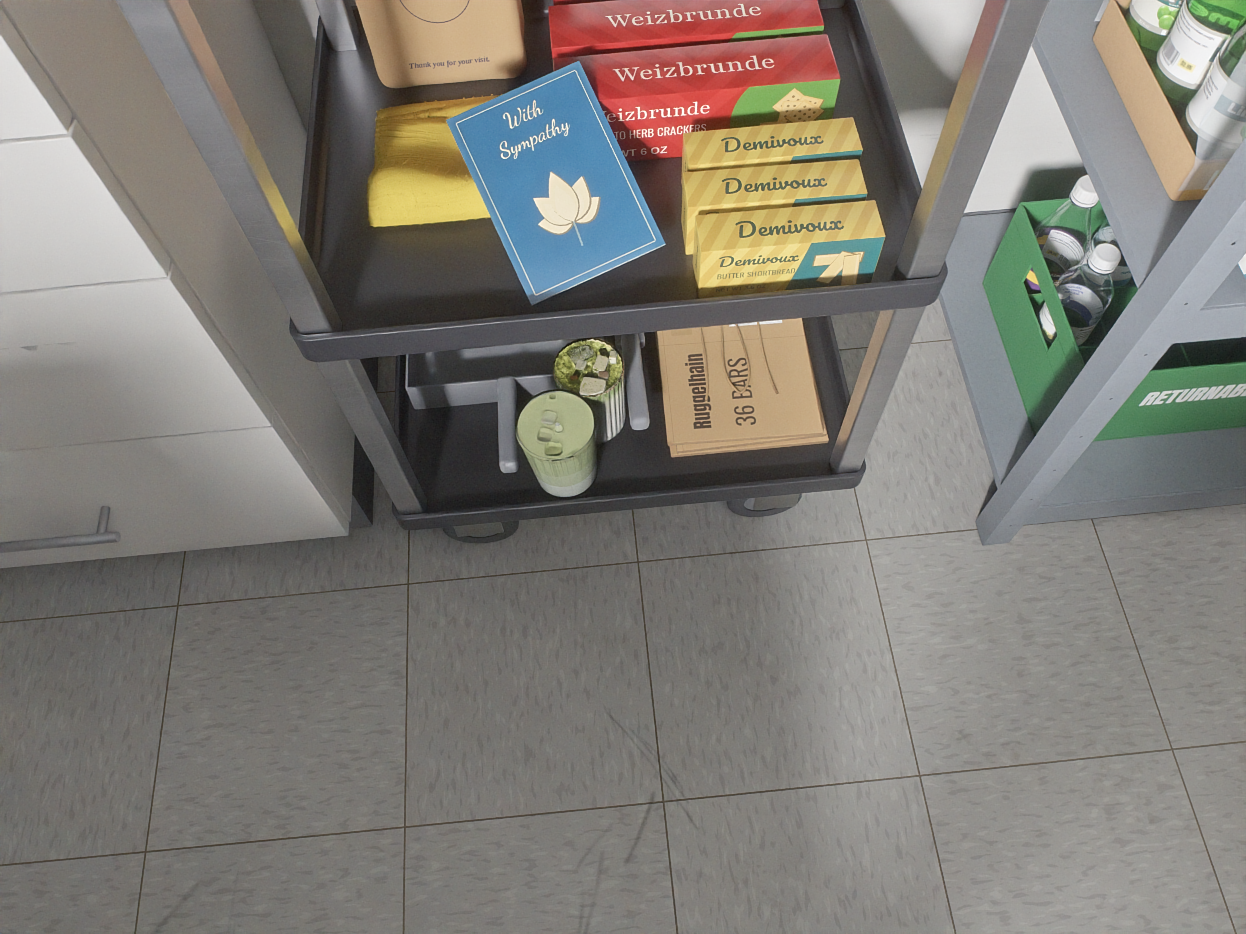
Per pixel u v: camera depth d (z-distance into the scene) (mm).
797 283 814
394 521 1305
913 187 844
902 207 861
